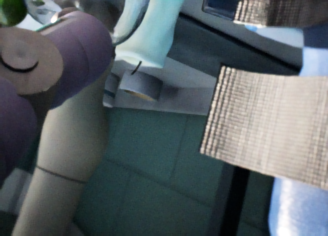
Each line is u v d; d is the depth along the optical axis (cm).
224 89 18.3
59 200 53.8
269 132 16.5
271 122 16.6
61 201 53.9
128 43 37.2
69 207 54.8
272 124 16.6
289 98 16.4
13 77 5.3
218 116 17.9
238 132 17.4
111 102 120.1
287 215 14.7
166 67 90.7
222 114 17.9
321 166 14.1
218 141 17.5
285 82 17.0
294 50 55.6
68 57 6.1
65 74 5.9
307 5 17.8
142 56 36.1
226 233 62.5
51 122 56.0
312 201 14.1
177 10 38.5
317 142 14.5
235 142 17.3
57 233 53.6
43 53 5.8
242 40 58.7
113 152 133.5
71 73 6.1
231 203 63.8
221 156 17.2
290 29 41.2
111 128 143.8
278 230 14.9
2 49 5.5
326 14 16.6
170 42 38.2
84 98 56.7
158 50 37.1
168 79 102.5
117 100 145.0
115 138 136.9
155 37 37.0
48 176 54.3
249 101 17.7
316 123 14.8
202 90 97.3
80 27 6.5
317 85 15.4
